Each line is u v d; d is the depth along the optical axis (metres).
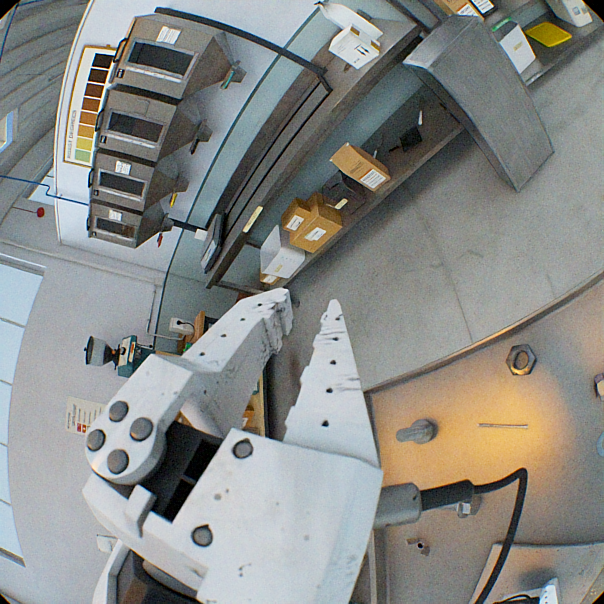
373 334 1.554
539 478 0.158
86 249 2.158
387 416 0.354
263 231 2.316
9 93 0.832
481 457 0.225
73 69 0.741
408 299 1.395
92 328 1.964
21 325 1.576
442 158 1.324
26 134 1.668
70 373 1.681
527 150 0.731
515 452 0.194
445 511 0.232
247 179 1.709
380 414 0.366
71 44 1.265
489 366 0.252
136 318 2.269
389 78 1.186
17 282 1.664
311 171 1.820
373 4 0.747
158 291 2.520
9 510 0.728
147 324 2.295
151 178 1.239
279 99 1.319
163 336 2.340
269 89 1.253
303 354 2.100
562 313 0.188
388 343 1.446
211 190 1.876
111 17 0.550
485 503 0.197
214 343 0.085
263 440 0.051
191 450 0.054
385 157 1.380
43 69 1.144
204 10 0.727
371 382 1.478
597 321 0.150
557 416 0.167
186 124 1.061
